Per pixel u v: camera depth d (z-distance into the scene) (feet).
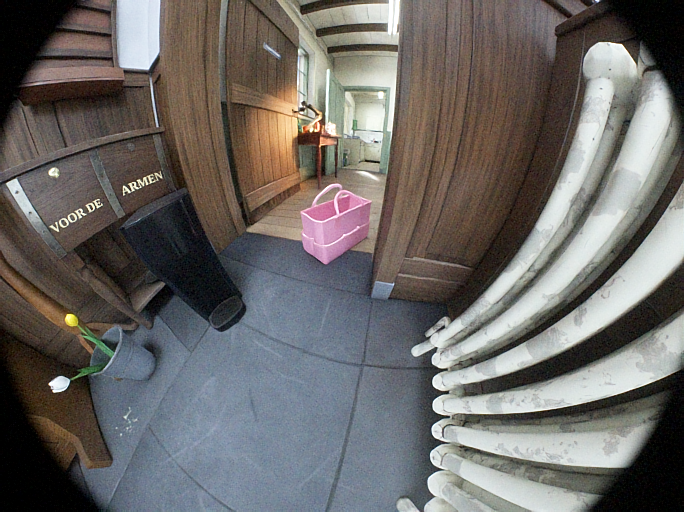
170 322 1.189
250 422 0.644
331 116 6.953
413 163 0.946
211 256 1.287
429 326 1.615
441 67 0.444
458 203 1.079
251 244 2.907
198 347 1.094
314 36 3.119
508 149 0.637
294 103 3.675
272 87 2.462
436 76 0.499
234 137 2.166
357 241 2.998
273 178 4.025
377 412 0.855
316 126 5.120
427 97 0.619
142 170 0.749
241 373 1.031
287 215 4.057
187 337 1.134
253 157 2.939
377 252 2.212
